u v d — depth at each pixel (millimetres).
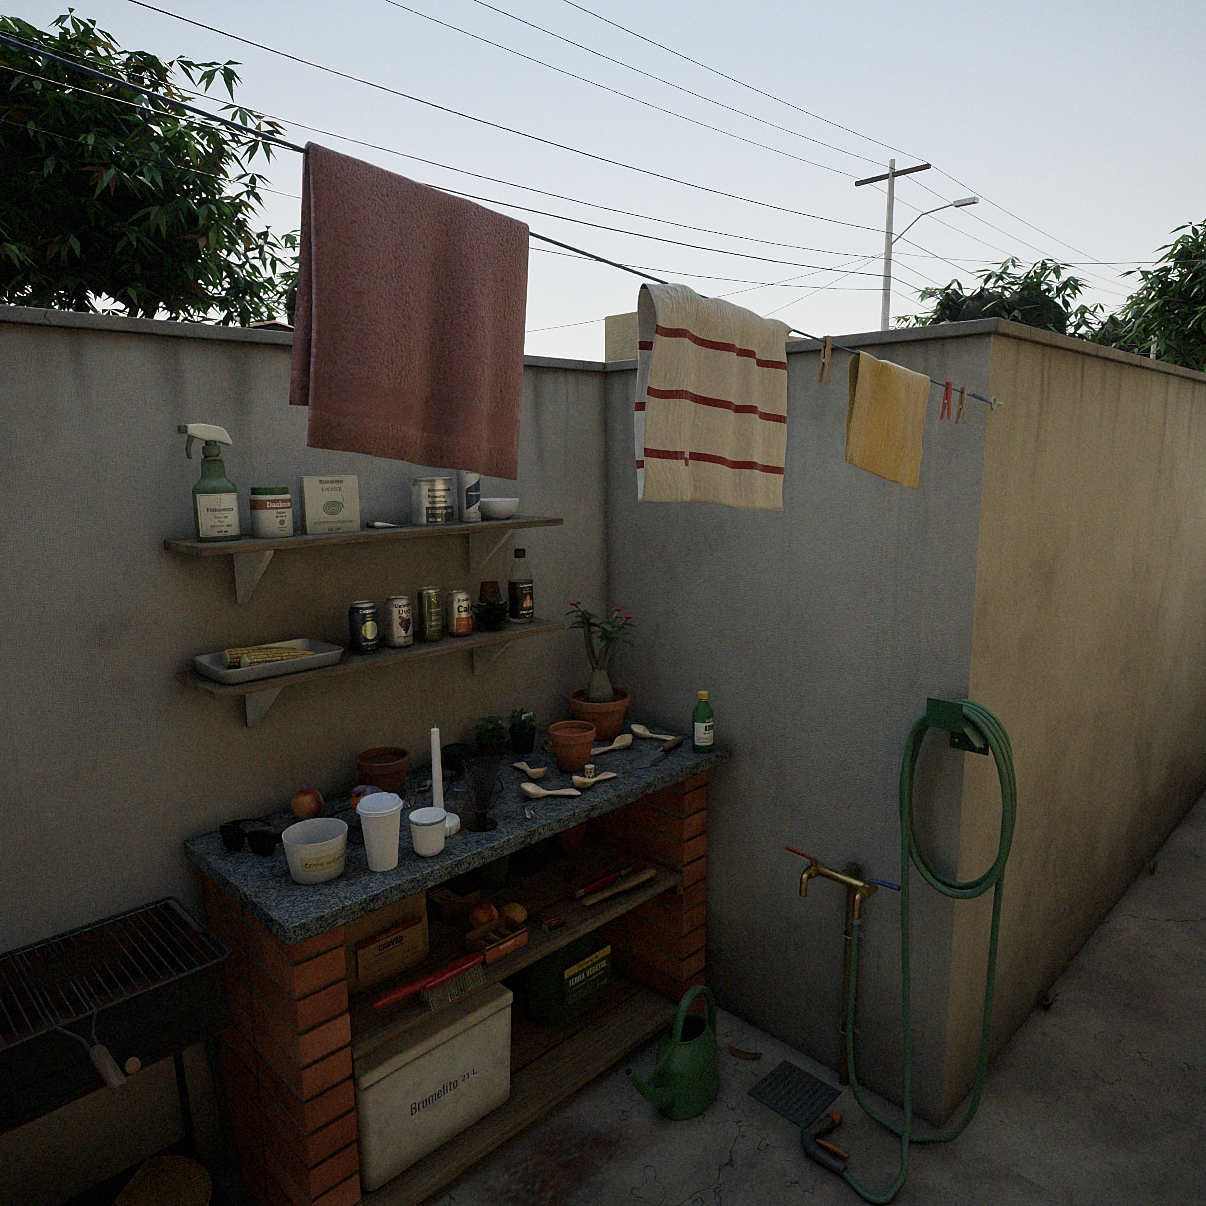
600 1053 2366
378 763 2162
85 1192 1779
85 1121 1837
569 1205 1969
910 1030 2078
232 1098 2004
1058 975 2792
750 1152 2113
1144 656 3121
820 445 2173
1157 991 2725
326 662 1900
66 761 1734
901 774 2037
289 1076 1723
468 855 1834
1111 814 3042
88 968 1588
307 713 2093
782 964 2470
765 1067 2404
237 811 1997
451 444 840
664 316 1042
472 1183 2031
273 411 1951
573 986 2462
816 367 2154
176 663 1863
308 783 2116
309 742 2106
